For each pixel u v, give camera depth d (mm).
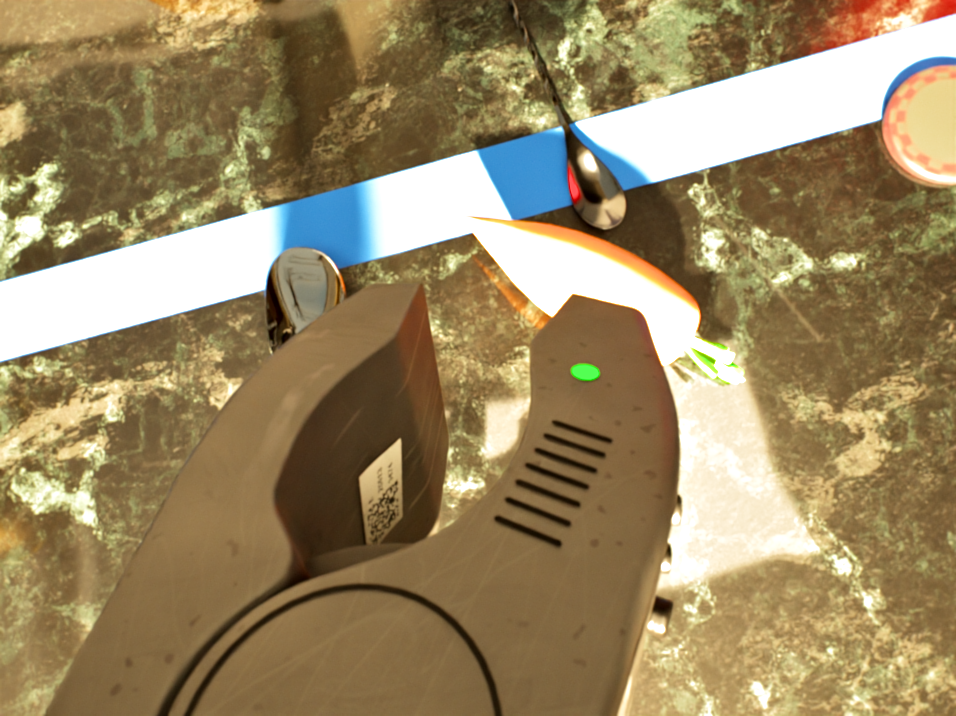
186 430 321
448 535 92
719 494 300
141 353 327
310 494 114
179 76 344
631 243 317
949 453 296
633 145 322
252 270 328
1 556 320
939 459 296
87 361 329
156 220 335
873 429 299
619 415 107
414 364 147
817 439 300
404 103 333
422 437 157
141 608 88
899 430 298
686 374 308
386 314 139
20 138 346
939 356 301
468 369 315
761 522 297
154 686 80
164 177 338
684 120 322
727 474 301
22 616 315
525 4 335
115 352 328
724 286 311
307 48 341
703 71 325
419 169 329
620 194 313
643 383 115
